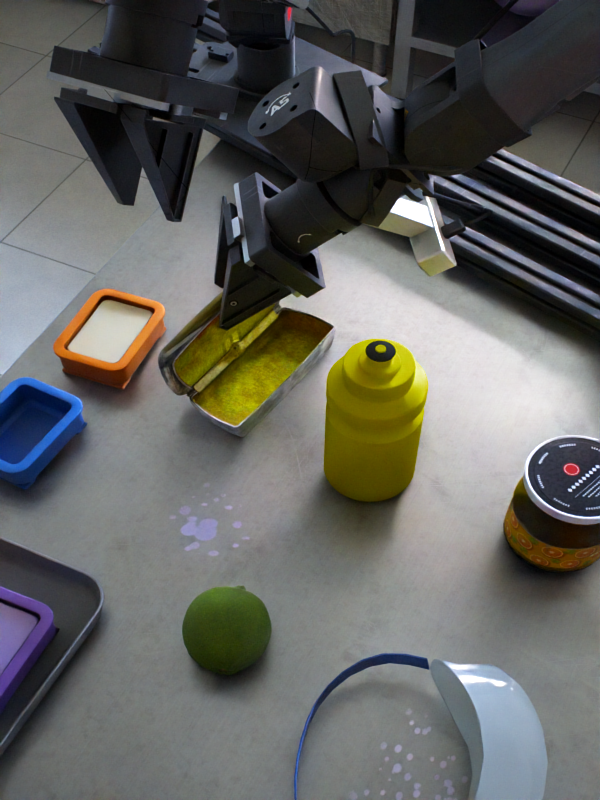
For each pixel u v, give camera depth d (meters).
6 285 2.213
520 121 0.732
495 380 0.961
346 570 0.841
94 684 0.781
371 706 0.772
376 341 0.758
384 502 0.880
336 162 0.772
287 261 0.824
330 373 0.791
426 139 0.759
